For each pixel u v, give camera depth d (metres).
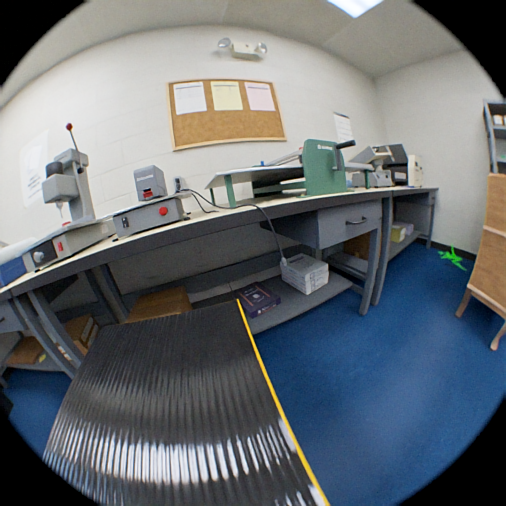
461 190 0.867
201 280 1.143
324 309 1.139
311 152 0.501
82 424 0.084
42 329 0.306
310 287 1.013
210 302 1.122
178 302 0.824
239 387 0.204
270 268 1.436
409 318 0.764
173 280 1.172
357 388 0.523
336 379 0.613
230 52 0.778
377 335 0.768
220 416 0.158
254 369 0.233
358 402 0.455
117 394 0.169
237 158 1.097
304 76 1.031
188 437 0.123
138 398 0.172
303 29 0.680
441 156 0.983
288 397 0.592
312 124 1.205
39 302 0.277
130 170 0.866
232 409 0.168
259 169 0.483
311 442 0.353
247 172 0.502
